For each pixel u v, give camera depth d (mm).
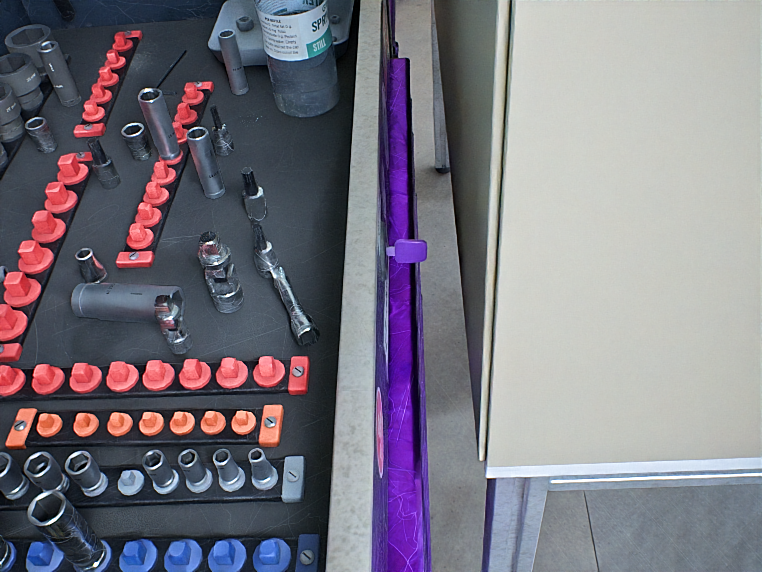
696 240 398
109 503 456
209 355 535
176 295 558
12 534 453
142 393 510
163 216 633
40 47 732
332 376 513
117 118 750
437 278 1880
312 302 561
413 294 651
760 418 528
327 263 587
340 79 764
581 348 469
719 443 554
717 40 312
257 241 559
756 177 366
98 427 493
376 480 424
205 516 451
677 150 354
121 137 727
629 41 313
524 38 312
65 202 649
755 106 336
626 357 476
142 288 546
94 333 558
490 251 414
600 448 560
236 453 479
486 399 523
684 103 335
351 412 414
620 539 1395
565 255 408
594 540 1398
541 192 374
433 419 1604
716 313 443
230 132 717
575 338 462
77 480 444
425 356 1719
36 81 746
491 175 374
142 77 799
